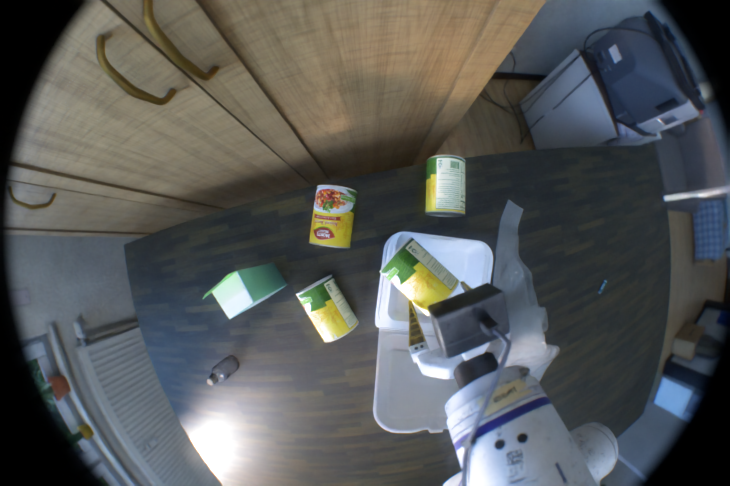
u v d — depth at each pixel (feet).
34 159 0.340
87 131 0.530
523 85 3.934
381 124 1.602
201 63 0.593
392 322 1.368
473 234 1.513
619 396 1.466
